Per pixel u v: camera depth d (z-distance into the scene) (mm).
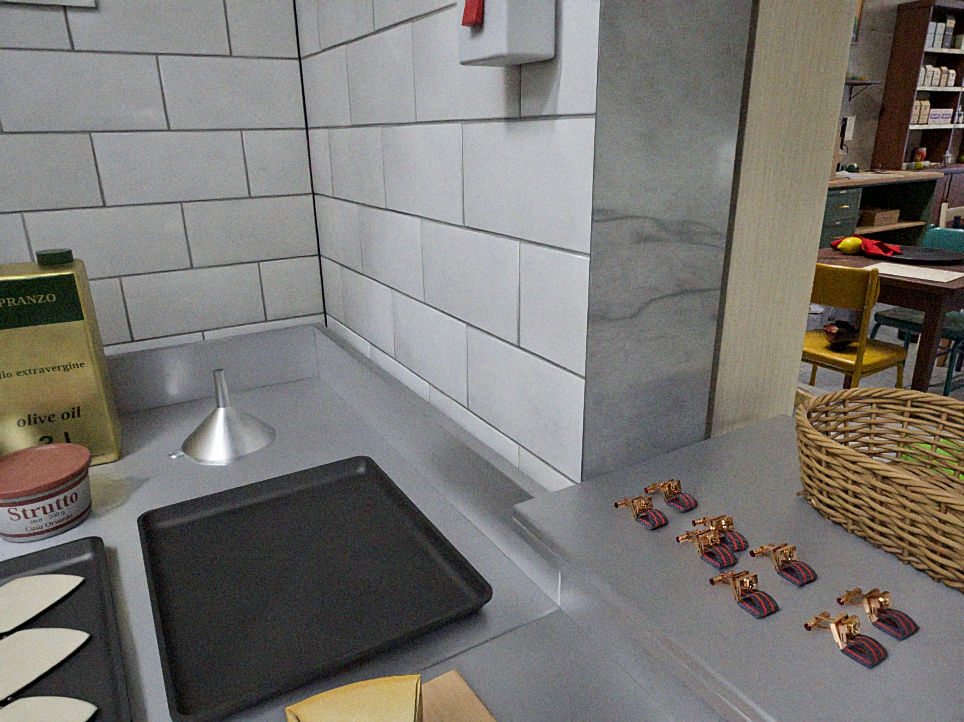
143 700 485
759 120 568
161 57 911
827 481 474
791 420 659
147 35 895
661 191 512
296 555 646
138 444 890
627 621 415
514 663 512
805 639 378
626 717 463
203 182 982
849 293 2290
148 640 542
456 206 663
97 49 872
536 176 537
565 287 531
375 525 693
